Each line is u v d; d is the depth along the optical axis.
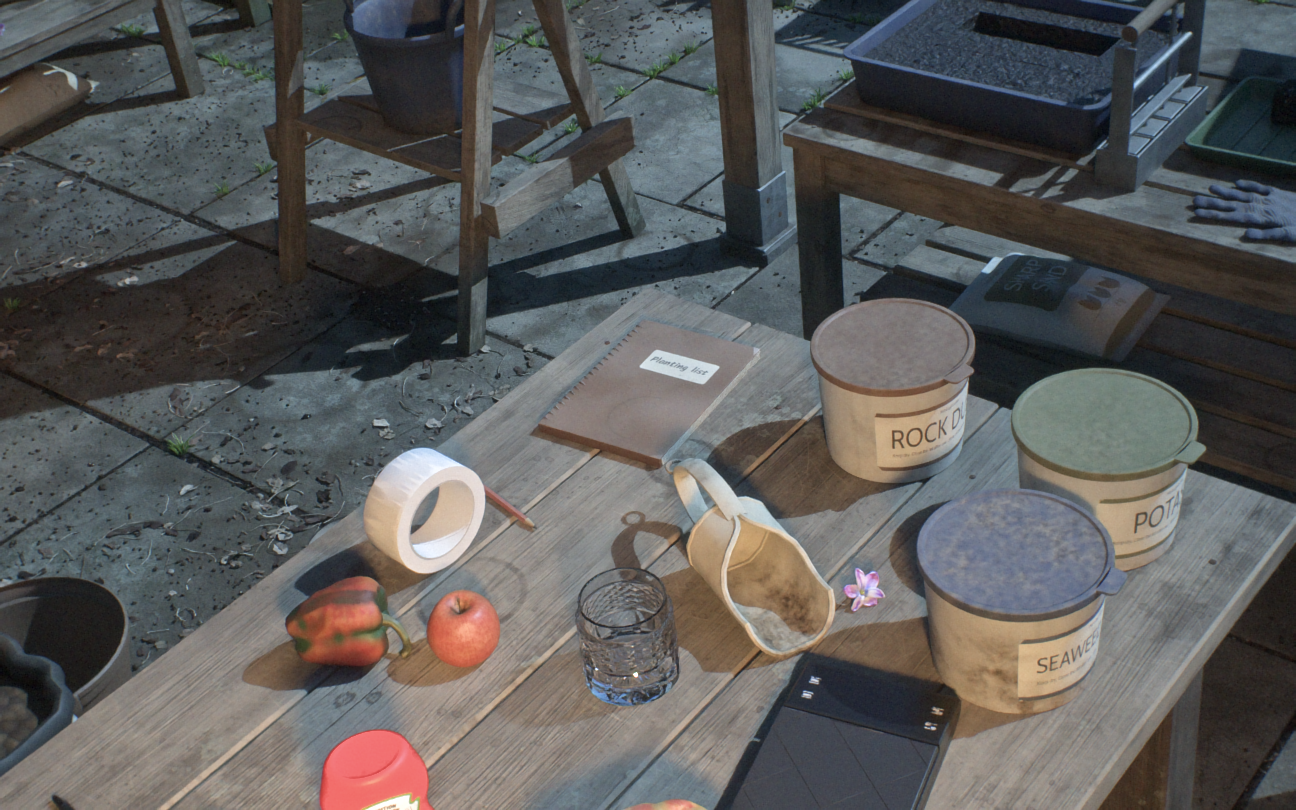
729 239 3.561
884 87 2.648
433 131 3.398
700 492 1.734
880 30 2.713
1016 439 1.565
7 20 4.141
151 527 3.049
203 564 2.956
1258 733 2.442
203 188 4.033
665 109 4.127
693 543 1.590
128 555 2.995
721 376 1.867
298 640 1.566
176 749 1.528
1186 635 1.516
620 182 3.577
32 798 1.502
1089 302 2.754
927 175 2.529
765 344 1.929
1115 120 2.378
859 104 2.706
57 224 3.957
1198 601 1.547
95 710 1.578
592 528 1.706
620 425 1.815
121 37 4.752
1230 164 2.429
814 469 1.745
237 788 1.485
